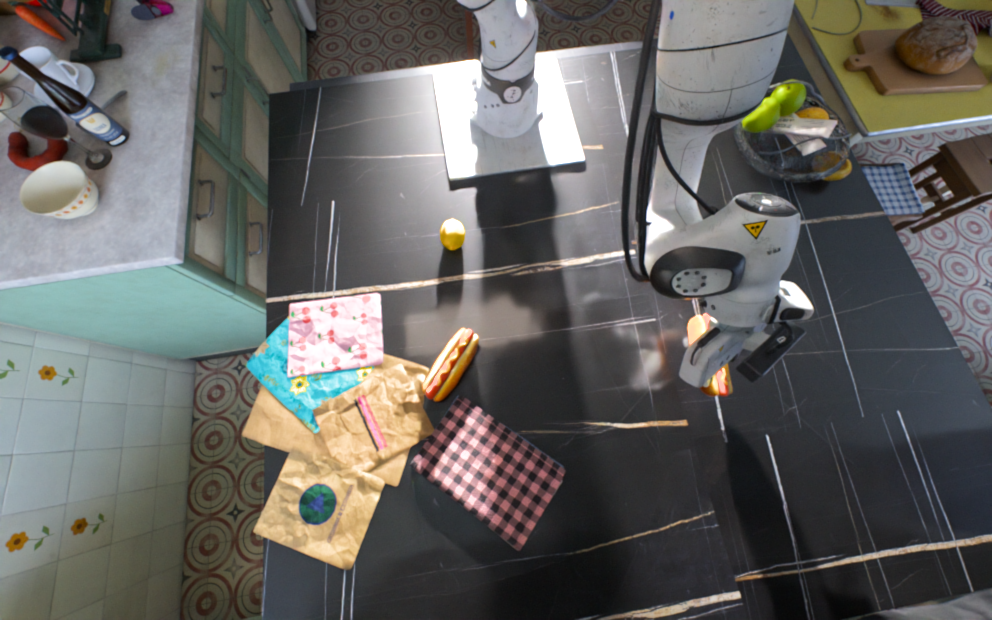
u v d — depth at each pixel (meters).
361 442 0.682
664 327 0.751
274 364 0.723
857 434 0.691
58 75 0.909
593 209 0.830
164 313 1.099
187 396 1.568
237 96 1.253
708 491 0.662
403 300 0.765
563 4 2.311
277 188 0.843
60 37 1.005
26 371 1.029
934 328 0.752
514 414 0.700
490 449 0.666
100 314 1.035
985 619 0.560
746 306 0.506
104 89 0.973
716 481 0.667
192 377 1.612
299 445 0.681
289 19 1.857
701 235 0.469
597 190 0.845
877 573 0.626
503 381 0.718
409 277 0.780
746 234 0.447
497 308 0.761
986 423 0.698
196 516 1.466
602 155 0.873
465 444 0.668
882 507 0.655
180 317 1.145
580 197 0.839
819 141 0.783
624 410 0.703
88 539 1.114
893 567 0.629
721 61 0.327
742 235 0.450
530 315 0.757
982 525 0.648
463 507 0.653
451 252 0.798
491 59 0.715
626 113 0.910
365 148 0.876
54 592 1.011
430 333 0.745
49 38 1.025
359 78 0.943
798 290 0.535
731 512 0.652
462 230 0.768
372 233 0.811
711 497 0.659
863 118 1.106
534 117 0.880
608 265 0.790
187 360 1.599
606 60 0.960
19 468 0.980
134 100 0.963
